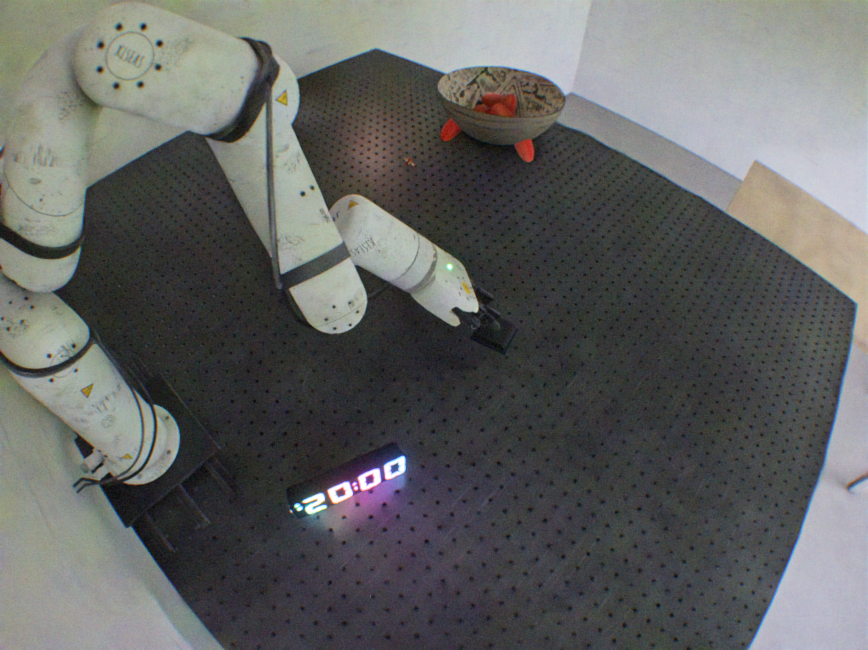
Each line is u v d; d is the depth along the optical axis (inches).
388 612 21.48
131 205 39.10
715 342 31.96
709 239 38.69
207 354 30.00
